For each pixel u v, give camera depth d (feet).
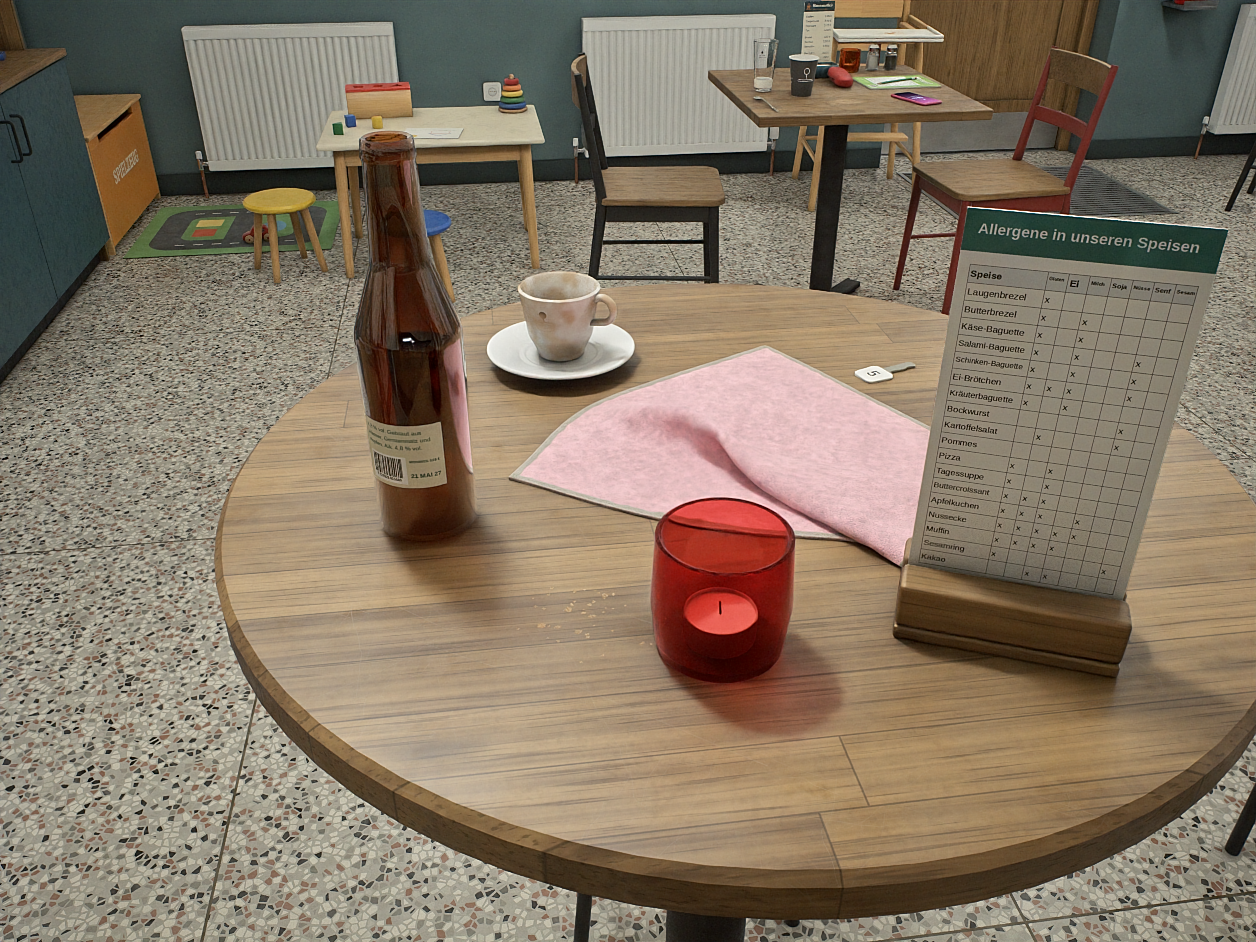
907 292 12.695
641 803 1.502
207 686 6.833
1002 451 1.684
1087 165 17.486
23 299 10.842
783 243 14.205
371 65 15.215
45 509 8.616
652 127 16.233
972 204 11.069
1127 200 15.820
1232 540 2.062
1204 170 17.291
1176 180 16.793
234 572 1.970
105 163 13.642
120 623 7.376
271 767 6.242
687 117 16.235
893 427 2.437
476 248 14.024
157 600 7.597
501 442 2.391
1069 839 1.462
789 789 1.524
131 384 10.566
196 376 10.722
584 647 1.790
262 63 15.012
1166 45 17.049
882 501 2.122
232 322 11.903
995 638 1.751
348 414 2.505
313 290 12.735
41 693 6.776
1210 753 1.589
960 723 1.638
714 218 10.901
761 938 5.279
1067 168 17.325
